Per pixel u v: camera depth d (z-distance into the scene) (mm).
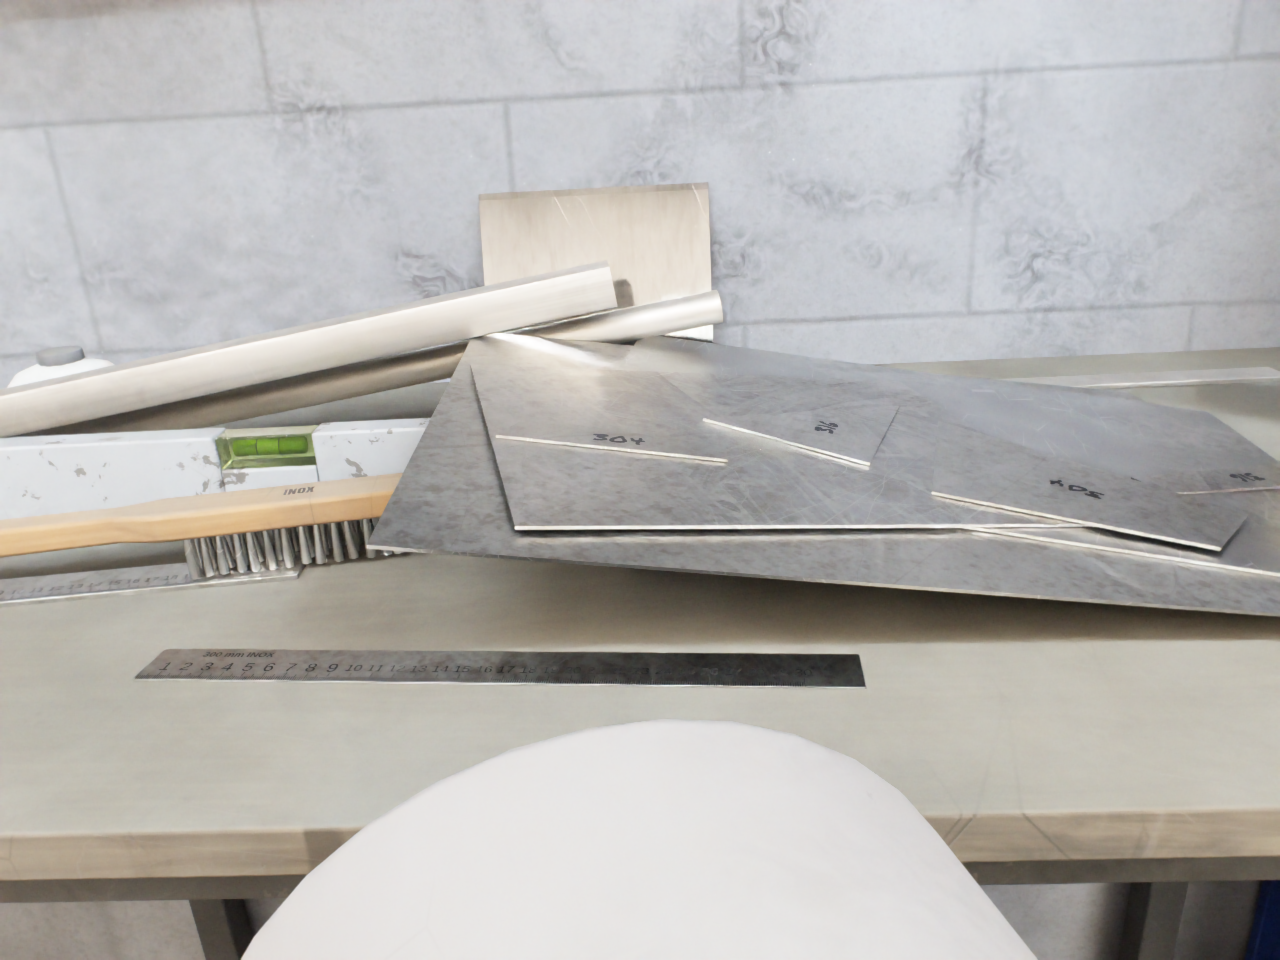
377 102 811
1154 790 332
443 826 220
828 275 853
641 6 779
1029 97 796
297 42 796
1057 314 860
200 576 519
